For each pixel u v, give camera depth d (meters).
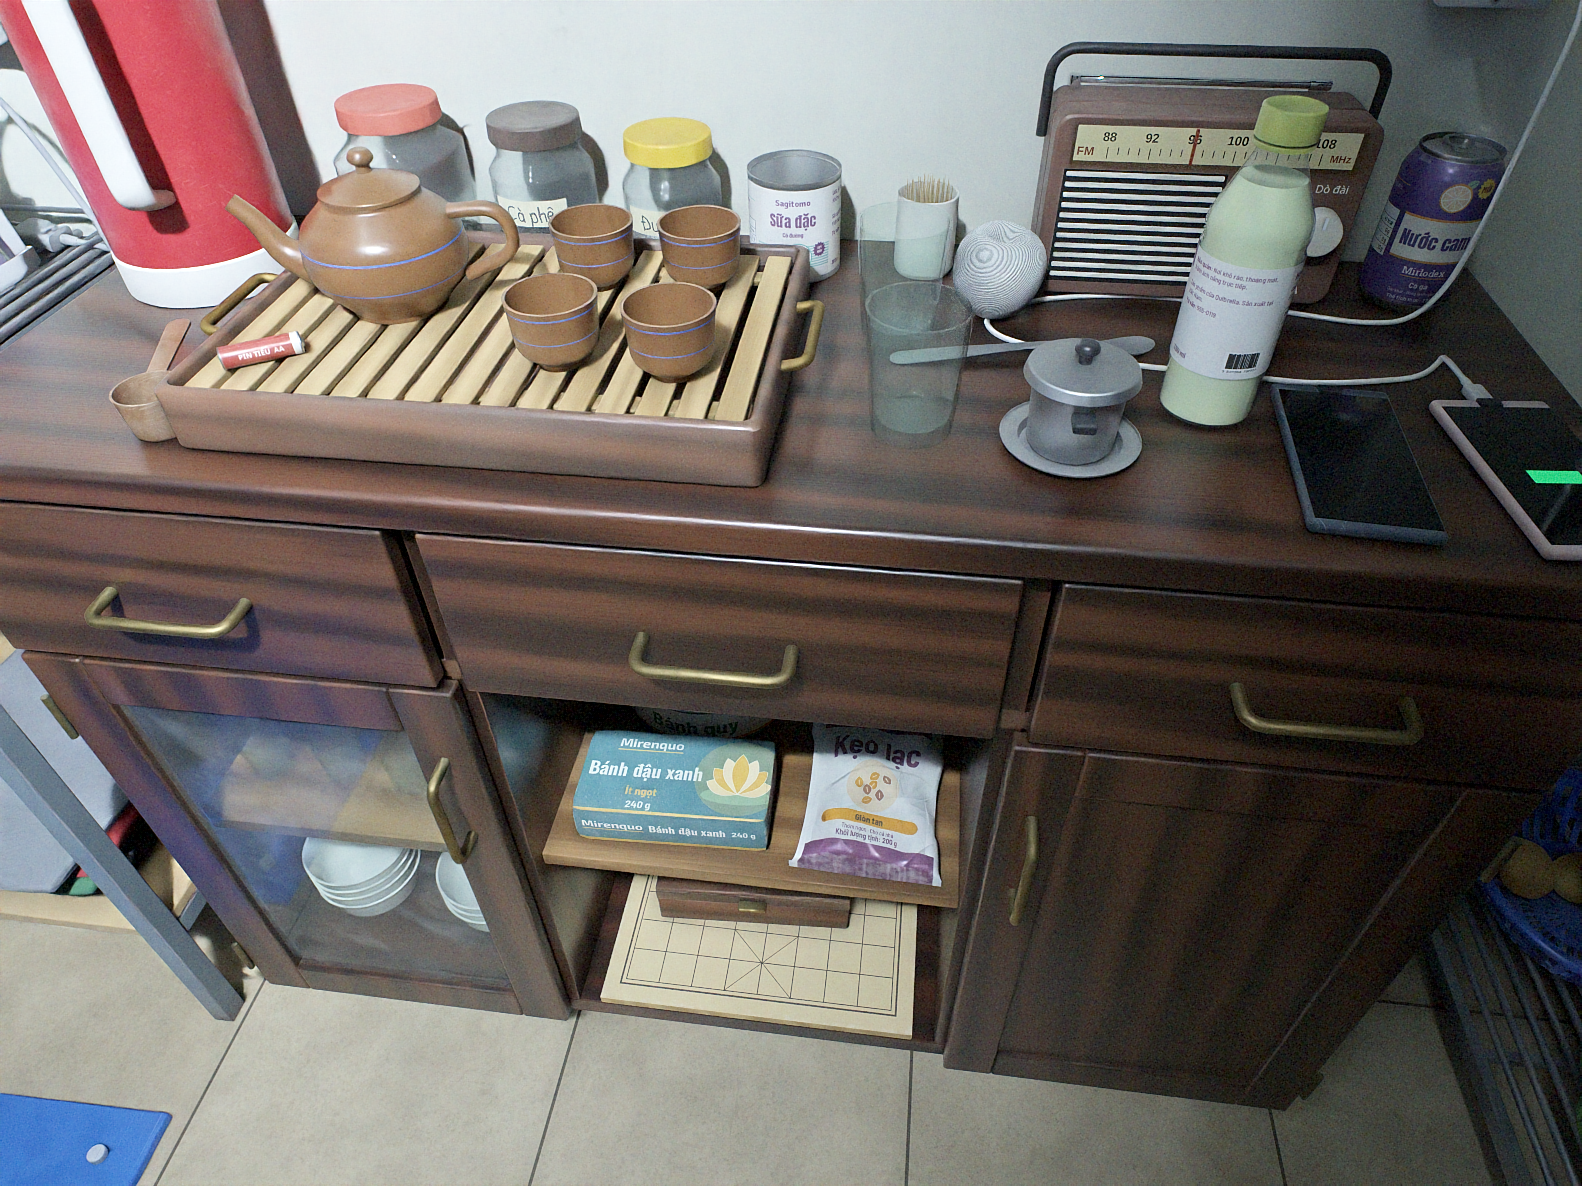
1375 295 0.787
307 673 0.761
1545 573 0.564
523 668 0.725
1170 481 0.630
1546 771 0.664
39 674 0.806
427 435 0.630
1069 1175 1.085
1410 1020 1.204
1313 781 0.699
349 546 0.664
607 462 0.626
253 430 0.645
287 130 0.914
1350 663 0.622
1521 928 1.022
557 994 1.084
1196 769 0.706
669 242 0.700
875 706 0.705
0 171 0.978
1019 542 0.589
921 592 0.627
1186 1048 0.995
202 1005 1.232
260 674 0.776
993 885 0.836
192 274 0.795
